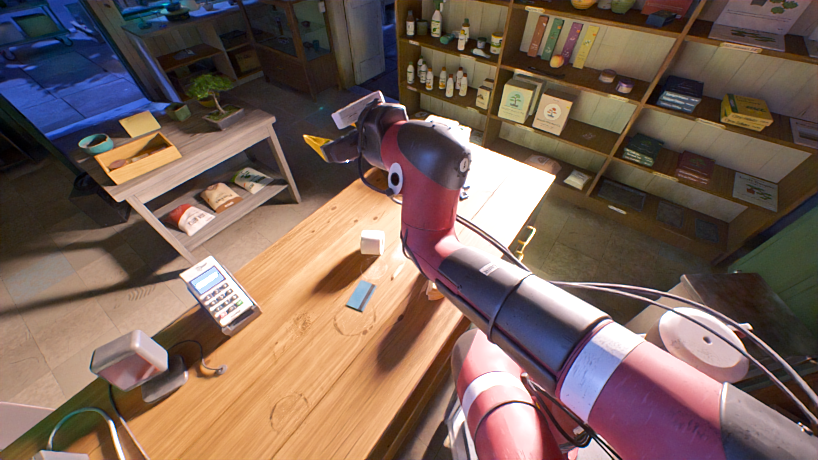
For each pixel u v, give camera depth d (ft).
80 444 2.085
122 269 6.546
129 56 10.239
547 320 0.908
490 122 7.887
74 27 16.171
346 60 11.303
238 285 2.552
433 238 1.423
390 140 1.440
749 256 5.821
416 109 9.990
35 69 13.141
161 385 2.283
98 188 6.780
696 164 6.059
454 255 1.282
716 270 6.552
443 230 1.440
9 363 5.294
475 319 1.118
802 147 4.720
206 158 5.489
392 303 2.770
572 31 6.300
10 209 7.701
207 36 11.168
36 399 4.933
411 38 7.727
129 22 9.873
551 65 6.527
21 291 6.200
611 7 5.395
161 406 2.234
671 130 6.417
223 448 2.072
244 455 2.047
